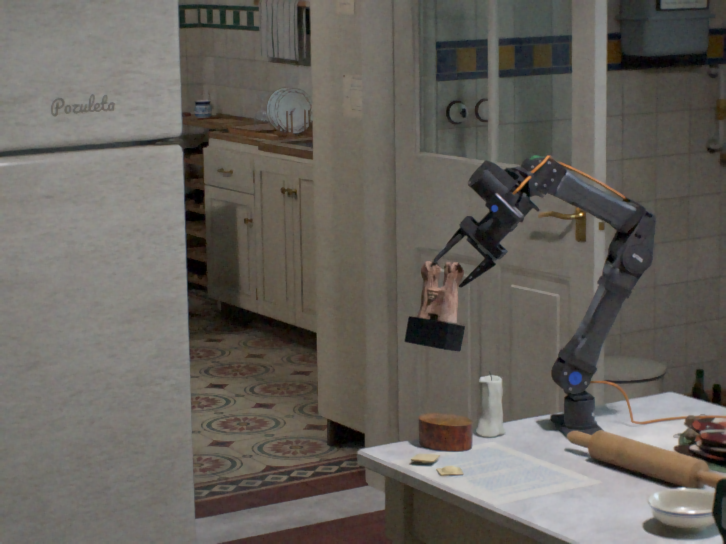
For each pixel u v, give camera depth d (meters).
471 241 3.513
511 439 3.579
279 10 8.940
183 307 4.607
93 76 4.388
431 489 3.308
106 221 4.460
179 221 4.566
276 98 8.560
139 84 4.455
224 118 9.483
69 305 4.440
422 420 3.527
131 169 4.476
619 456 3.342
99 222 4.451
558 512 3.115
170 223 4.553
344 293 6.402
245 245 8.494
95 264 4.461
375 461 3.464
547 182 3.512
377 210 5.886
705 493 3.066
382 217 5.865
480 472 3.356
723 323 6.522
